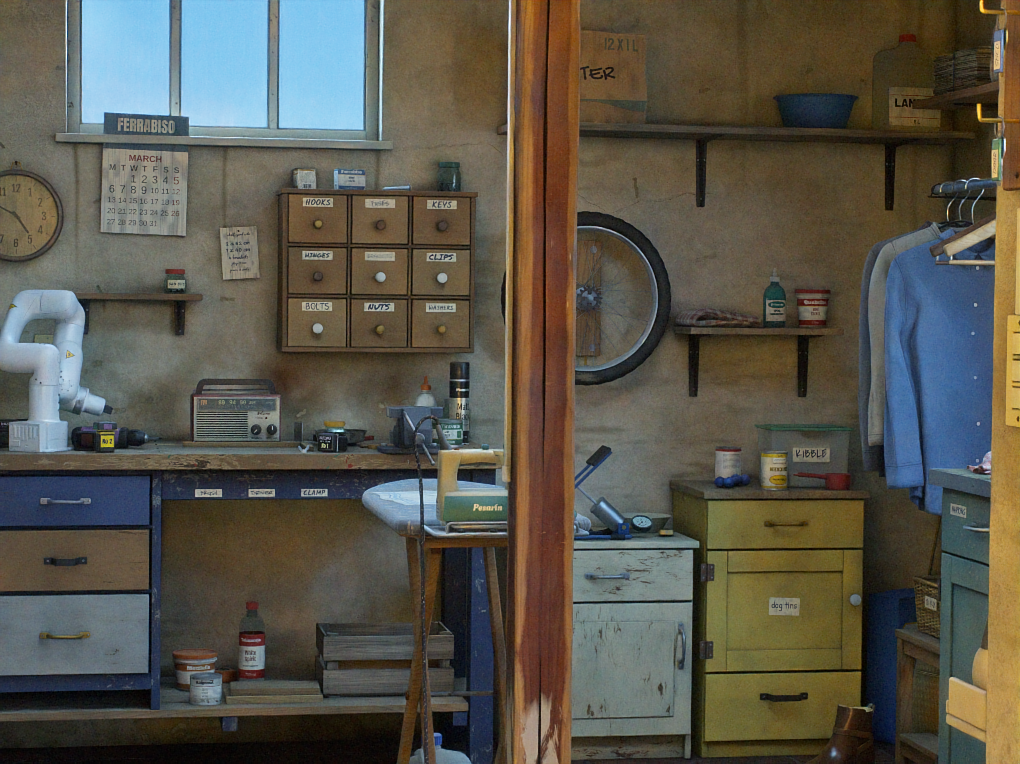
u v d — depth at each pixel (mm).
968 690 2685
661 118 6788
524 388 3794
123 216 6508
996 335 2600
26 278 6480
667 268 6809
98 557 5972
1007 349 2551
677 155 6801
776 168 6857
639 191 6785
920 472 5952
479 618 6174
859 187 6905
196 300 6566
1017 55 2510
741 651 6469
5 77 6448
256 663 6392
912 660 6248
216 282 6574
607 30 6749
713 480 6827
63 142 6483
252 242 6575
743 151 6836
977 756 5242
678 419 6833
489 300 6718
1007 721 2565
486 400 6728
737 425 6866
